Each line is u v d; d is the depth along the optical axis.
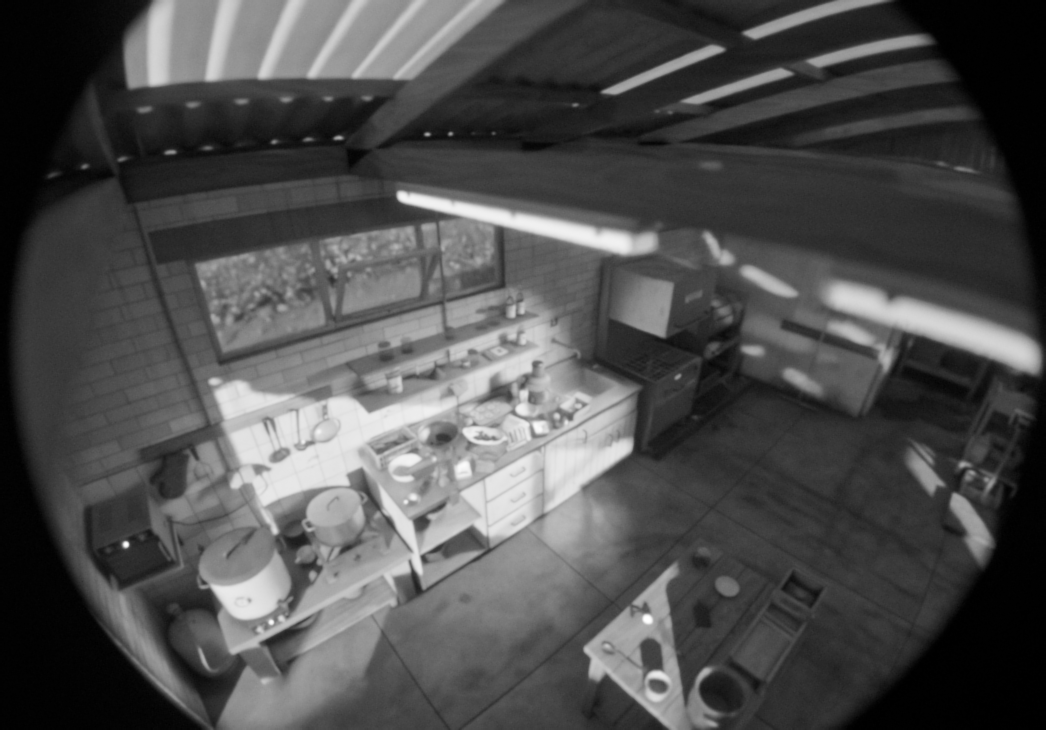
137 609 1.980
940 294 0.639
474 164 1.471
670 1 1.462
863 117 3.407
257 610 2.086
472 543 3.182
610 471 4.019
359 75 1.717
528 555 3.211
